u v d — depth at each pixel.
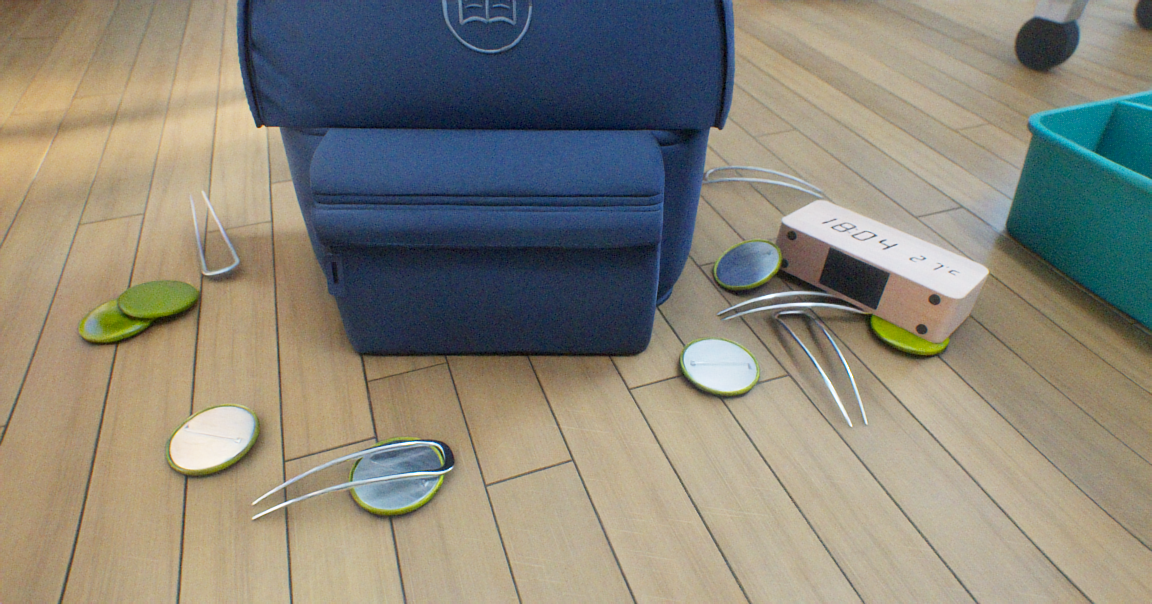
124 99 0.873
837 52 1.003
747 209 0.678
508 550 0.398
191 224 0.654
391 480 0.418
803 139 0.793
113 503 0.420
